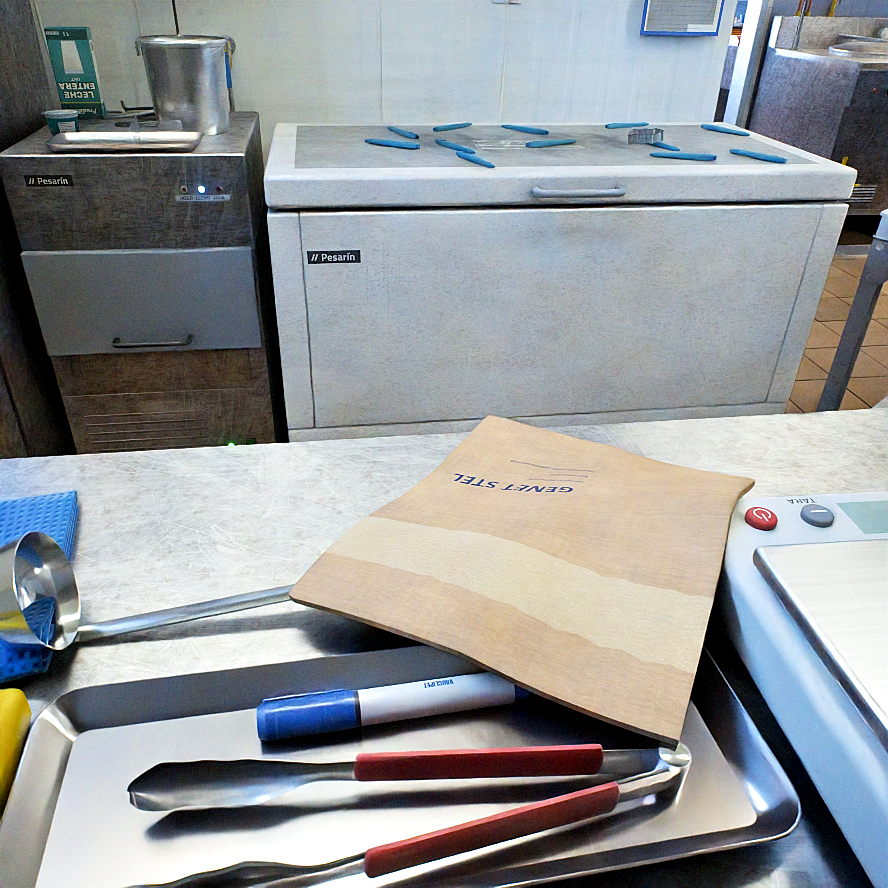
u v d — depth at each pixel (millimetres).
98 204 1543
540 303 1687
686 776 353
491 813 335
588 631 389
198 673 379
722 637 432
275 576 467
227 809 334
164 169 1526
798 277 1749
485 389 1785
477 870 314
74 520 505
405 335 1680
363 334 1664
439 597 402
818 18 4275
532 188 1545
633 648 380
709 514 439
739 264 1708
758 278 1735
